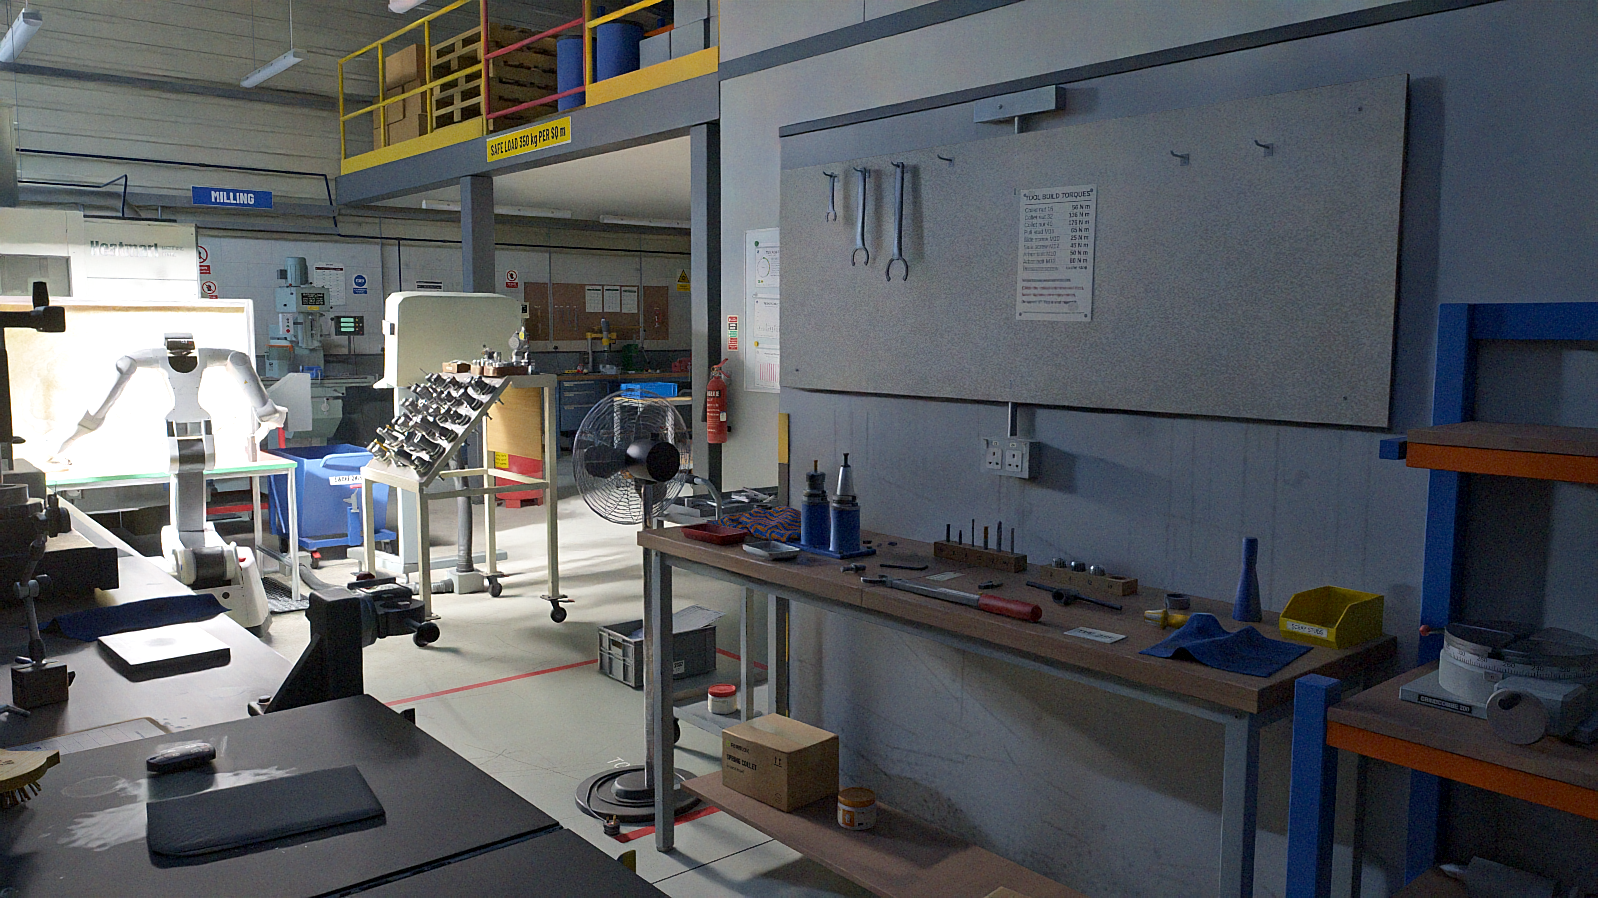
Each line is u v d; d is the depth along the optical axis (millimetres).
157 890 946
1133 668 1971
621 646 4811
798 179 3280
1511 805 1995
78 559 2352
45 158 9981
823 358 3248
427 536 5231
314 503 6952
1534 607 1948
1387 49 2070
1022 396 2718
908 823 2981
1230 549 2366
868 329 3101
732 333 6696
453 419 5423
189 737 1294
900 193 2945
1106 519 2591
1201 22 4348
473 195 9233
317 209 11362
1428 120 2026
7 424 2609
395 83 10888
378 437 12006
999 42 5082
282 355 10782
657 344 14114
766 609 5985
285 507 7179
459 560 6344
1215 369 2338
